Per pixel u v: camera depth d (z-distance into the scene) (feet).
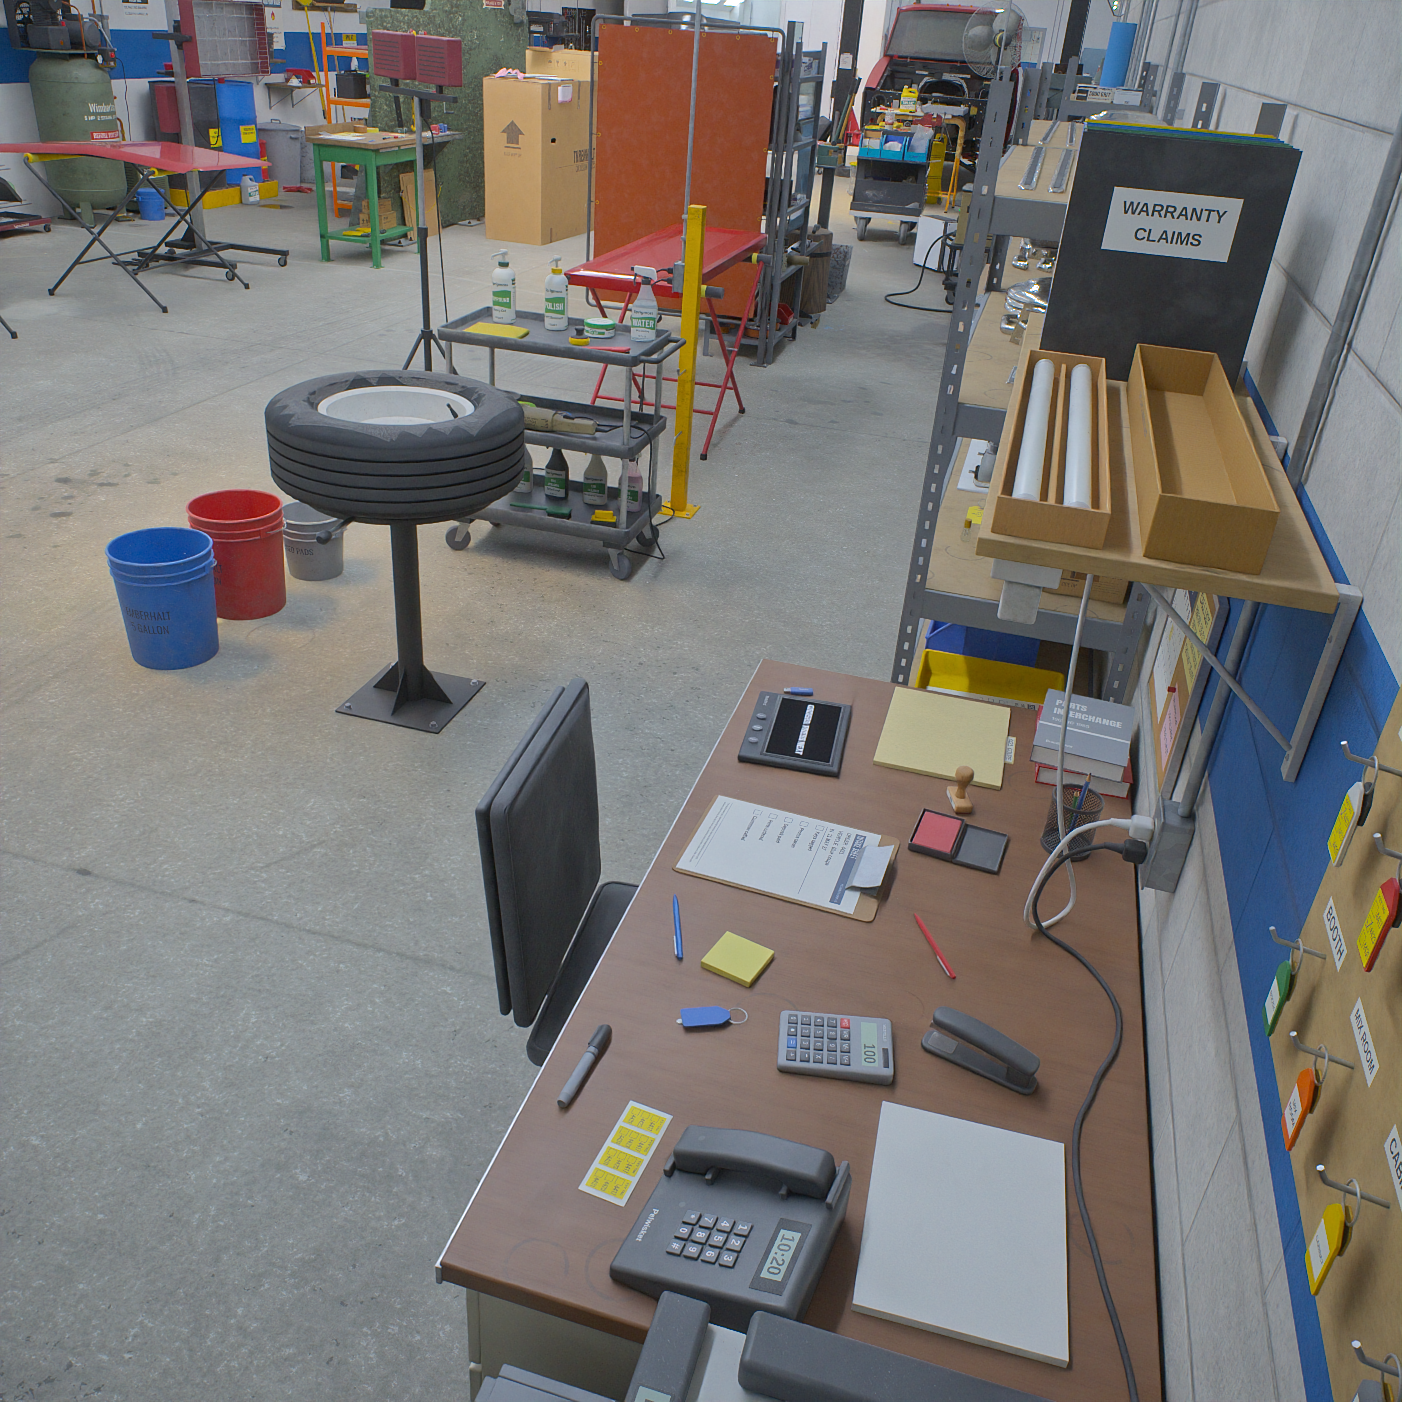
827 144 30.167
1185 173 4.993
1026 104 10.049
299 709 12.010
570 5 65.942
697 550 16.245
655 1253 4.123
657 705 12.546
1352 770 3.392
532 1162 4.535
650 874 6.094
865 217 43.043
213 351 23.313
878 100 53.470
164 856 9.870
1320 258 5.081
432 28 34.361
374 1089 7.920
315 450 10.016
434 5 34.225
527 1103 4.776
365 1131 7.624
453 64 14.758
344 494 10.125
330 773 11.068
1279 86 7.043
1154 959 5.594
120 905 9.318
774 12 86.616
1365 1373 2.396
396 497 10.134
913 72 54.543
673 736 12.030
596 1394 3.893
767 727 7.345
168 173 24.905
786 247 24.921
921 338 28.352
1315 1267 2.550
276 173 42.250
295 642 13.227
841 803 6.763
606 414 15.651
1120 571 3.559
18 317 24.582
